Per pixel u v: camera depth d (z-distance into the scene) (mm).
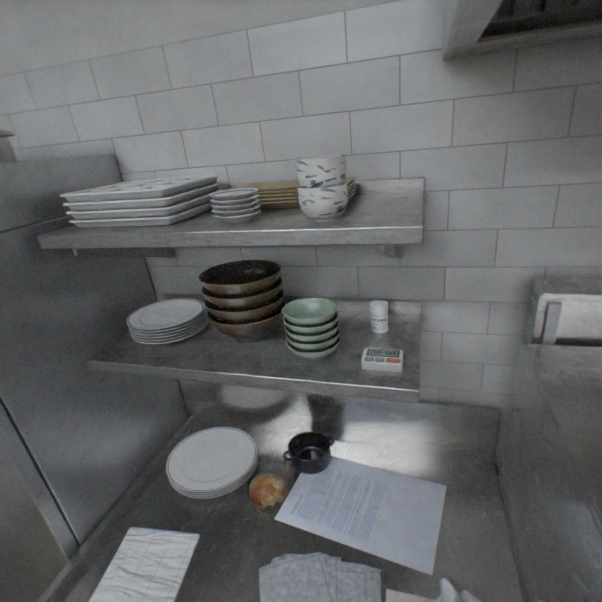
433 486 1067
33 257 841
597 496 515
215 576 898
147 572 915
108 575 915
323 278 1049
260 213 817
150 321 1002
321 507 1038
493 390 1054
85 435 983
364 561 899
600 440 601
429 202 892
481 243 900
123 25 910
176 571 911
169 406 1313
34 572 1037
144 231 749
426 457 1163
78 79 997
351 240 629
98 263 1011
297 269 1059
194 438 1273
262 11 820
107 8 903
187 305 1072
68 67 990
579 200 810
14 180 798
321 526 988
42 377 867
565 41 705
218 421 1381
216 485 1089
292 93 872
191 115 956
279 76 865
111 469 1069
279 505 1056
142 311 1055
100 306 1020
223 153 976
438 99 802
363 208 763
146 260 1187
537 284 857
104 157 1022
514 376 1020
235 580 886
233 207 703
